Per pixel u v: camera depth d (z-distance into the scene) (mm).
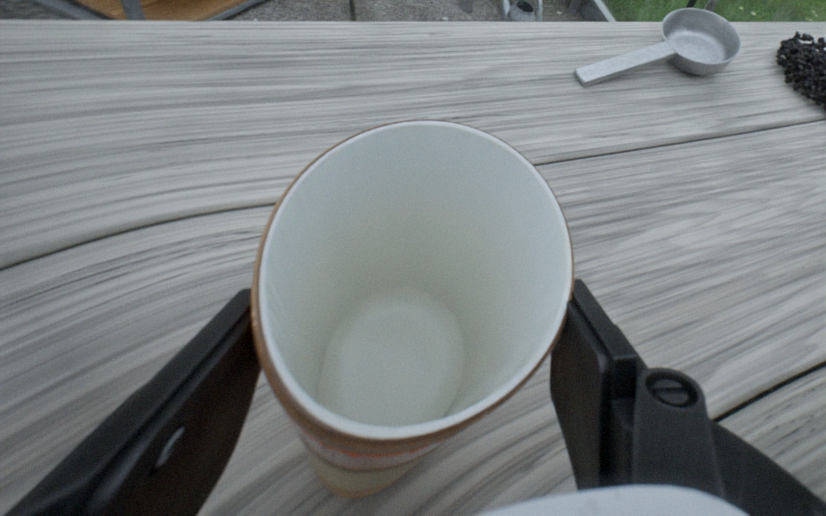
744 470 76
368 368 169
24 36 248
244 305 98
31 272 180
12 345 169
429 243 174
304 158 234
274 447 157
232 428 100
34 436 159
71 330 171
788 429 204
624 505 55
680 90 373
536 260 138
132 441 75
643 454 69
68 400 162
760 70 433
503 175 148
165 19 1232
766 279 257
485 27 363
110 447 73
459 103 293
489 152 147
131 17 1110
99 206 195
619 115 328
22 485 154
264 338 90
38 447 157
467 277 174
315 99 264
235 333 91
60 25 256
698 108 361
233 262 189
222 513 151
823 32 543
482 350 159
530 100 314
